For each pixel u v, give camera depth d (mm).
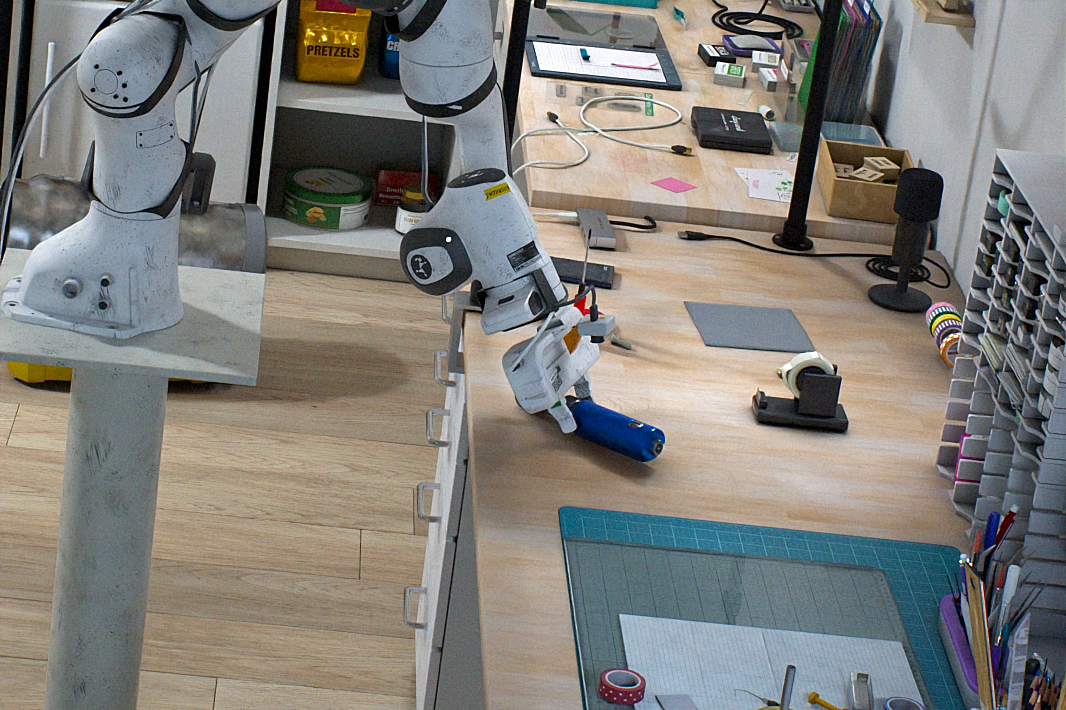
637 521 3130
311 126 6145
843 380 3601
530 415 3382
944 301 3920
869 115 4700
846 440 3420
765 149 4429
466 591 3882
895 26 4623
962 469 3260
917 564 3108
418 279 3349
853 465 3351
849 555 3110
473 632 3902
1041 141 3644
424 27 3220
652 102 4627
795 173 4044
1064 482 2924
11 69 5629
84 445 3484
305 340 5461
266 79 6129
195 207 5122
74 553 3532
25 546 4516
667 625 2893
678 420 3419
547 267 3303
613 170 4270
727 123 4489
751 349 3667
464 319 3690
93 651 3563
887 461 3374
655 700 2741
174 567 4506
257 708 4117
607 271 3856
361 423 5120
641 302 3783
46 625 4281
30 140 5671
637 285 3842
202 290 3569
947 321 3660
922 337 3779
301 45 5756
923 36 4406
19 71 5679
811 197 4255
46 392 5091
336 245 5759
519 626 2871
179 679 4172
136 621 3581
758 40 4973
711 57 4862
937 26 4316
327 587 4501
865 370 3643
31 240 4998
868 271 4001
